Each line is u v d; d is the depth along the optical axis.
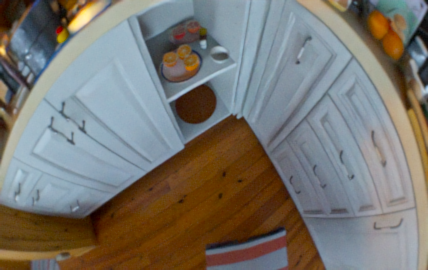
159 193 0.909
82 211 0.636
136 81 0.365
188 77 0.577
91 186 0.546
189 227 0.841
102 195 0.681
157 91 0.456
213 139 1.048
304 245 0.777
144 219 0.841
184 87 0.576
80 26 0.158
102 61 0.249
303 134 0.541
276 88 0.573
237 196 0.915
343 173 0.379
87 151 0.398
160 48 0.674
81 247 0.547
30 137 0.158
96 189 0.599
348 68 0.244
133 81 0.358
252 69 0.687
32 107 0.128
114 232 0.784
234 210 0.883
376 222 0.235
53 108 0.200
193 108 0.993
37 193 0.251
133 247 0.763
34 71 0.111
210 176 0.958
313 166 0.534
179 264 0.750
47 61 0.133
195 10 0.712
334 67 0.286
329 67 0.302
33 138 0.170
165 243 0.795
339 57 0.256
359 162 0.297
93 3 0.224
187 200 0.901
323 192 0.524
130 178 0.772
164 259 0.755
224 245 0.794
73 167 0.380
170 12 0.665
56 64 0.144
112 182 0.664
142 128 0.536
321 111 0.401
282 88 0.539
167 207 0.880
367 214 0.280
